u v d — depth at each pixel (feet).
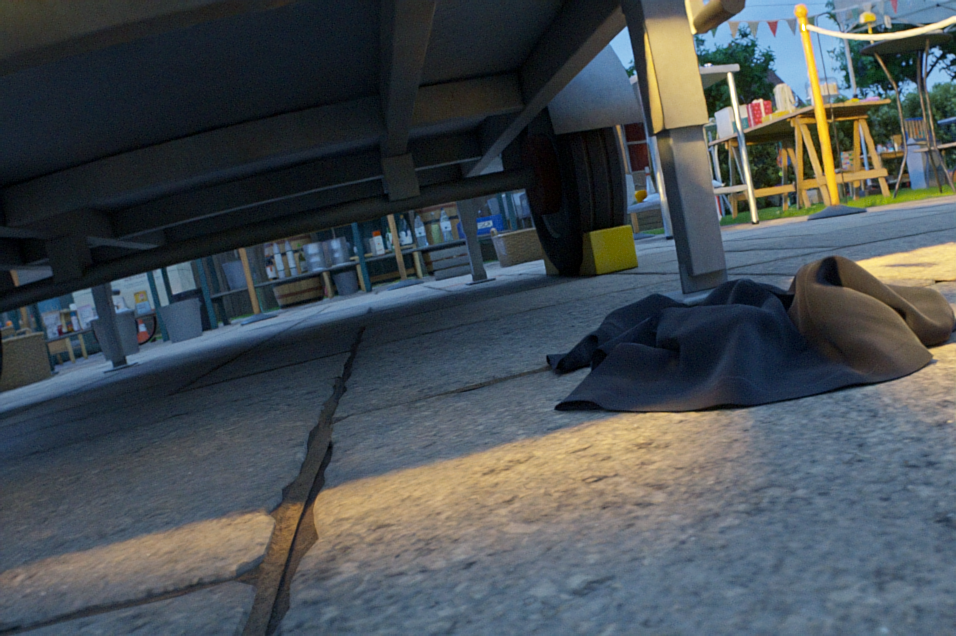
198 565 0.978
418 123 5.021
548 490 1.011
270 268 21.804
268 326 11.081
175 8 2.066
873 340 1.291
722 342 1.384
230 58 3.410
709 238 2.787
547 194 6.291
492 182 6.346
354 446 1.507
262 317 16.784
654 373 1.525
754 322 1.390
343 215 6.099
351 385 2.457
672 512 0.851
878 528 0.701
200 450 1.843
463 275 17.007
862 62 78.355
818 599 0.600
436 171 9.177
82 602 0.921
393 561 0.863
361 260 21.662
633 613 0.643
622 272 5.744
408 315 5.721
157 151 4.607
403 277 17.713
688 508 0.853
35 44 1.969
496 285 7.878
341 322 6.928
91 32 2.013
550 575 0.750
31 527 1.377
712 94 55.695
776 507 0.804
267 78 3.929
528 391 1.720
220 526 1.143
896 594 0.578
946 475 0.786
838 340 1.332
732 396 1.229
